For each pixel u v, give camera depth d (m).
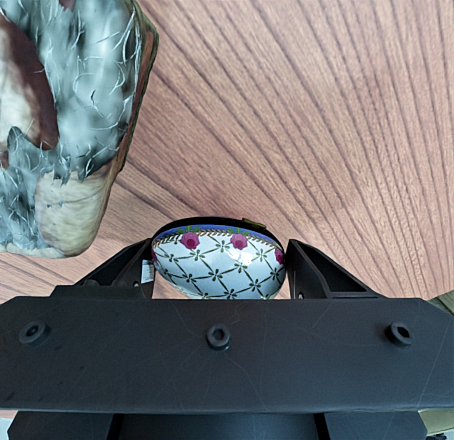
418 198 0.143
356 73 0.093
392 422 0.056
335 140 0.111
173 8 0.074
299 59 0.088
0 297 0.155
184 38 0.079
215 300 0.051
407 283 0.212
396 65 0.093
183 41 0.080
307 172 0.121
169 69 0.085
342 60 0.089
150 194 0.118
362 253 0.172
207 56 0.084
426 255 0.185
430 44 0.089
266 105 0.097
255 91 0.093
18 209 0.051
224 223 0.105
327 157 0.117
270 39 0.082
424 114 0.108
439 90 0.101
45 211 0.051
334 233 0.154
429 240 0.173
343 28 0.083
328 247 0.162
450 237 0.174
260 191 0.125
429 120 0.110
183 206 0.125
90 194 0.051
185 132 0.100
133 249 0.109
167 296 0.177
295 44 0.084
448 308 0.277
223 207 0.129
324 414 0.058
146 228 0.132
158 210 0.125
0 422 0.608
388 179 0.130
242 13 0.077
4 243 0.058
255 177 0.119
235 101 0.095
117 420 0.059
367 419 0.057
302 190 0.128
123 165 0.100
